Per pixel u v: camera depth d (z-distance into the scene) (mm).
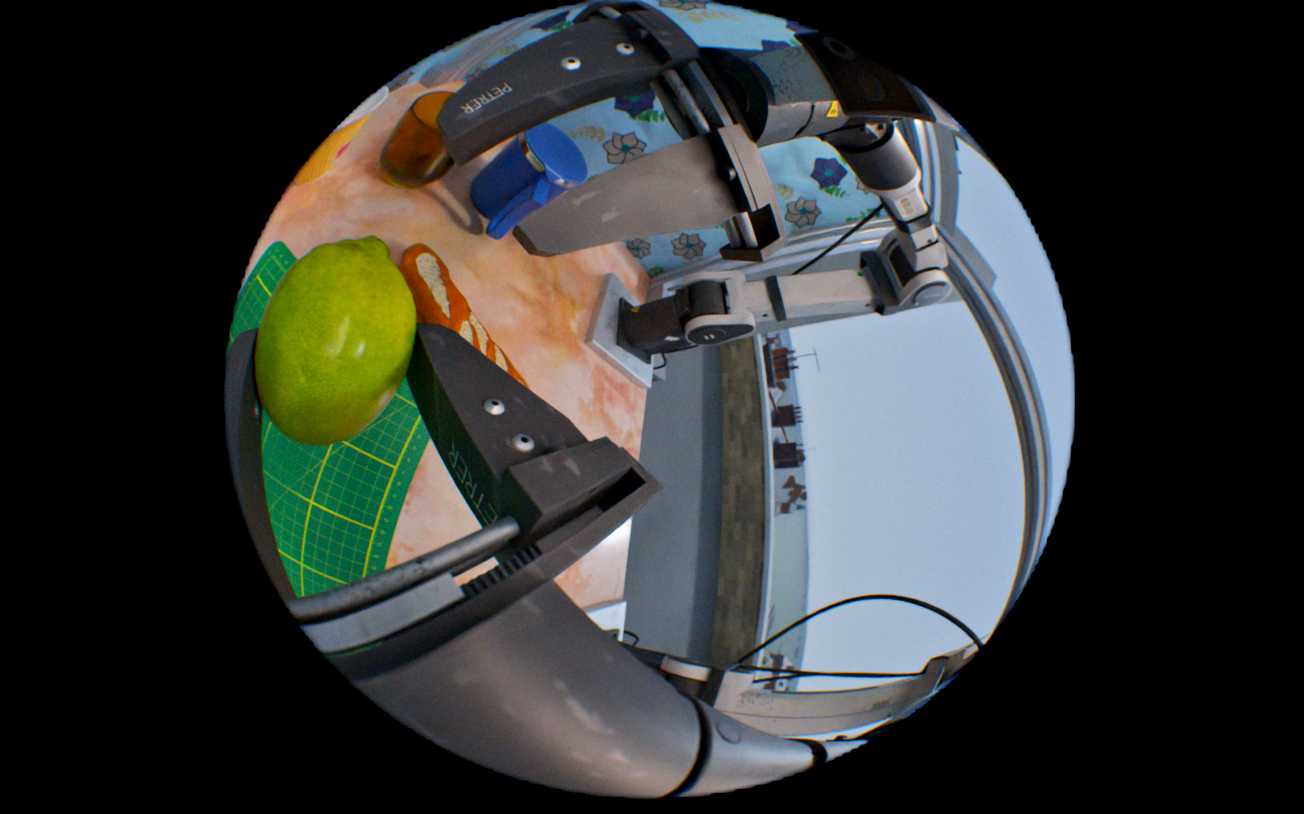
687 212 79
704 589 2302
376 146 100
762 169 81
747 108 62
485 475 58
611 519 64
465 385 70
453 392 65
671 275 523
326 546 85
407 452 156
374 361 51
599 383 365
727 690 150
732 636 2249
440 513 170
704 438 2764
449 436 66
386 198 133
